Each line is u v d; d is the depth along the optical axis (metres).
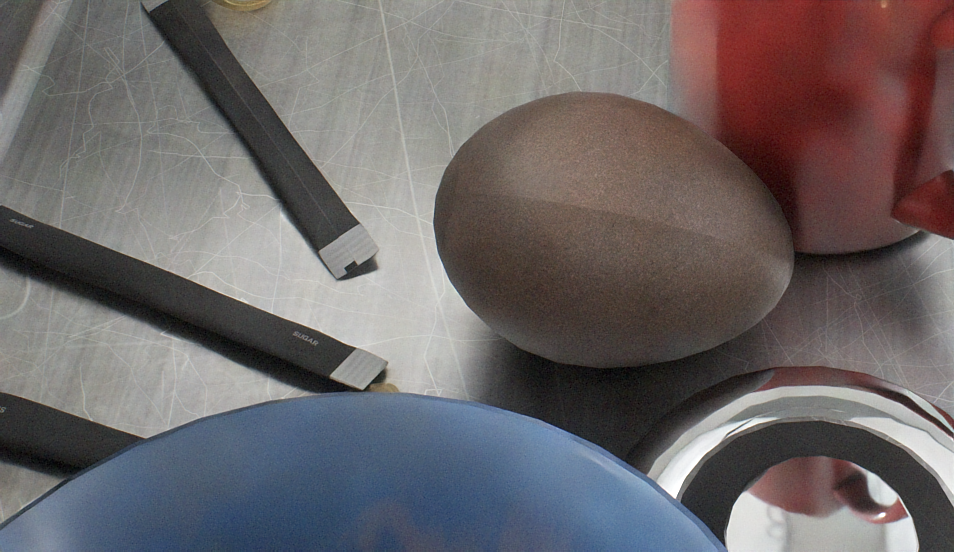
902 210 0.415
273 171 0.427
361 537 0.321
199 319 0.395
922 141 0.402
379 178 0.435
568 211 0.360
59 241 0.405
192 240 0.417
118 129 0.439
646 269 0.363
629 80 0.465
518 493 0.314
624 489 0.304
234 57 0.451
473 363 0.399
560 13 0.480
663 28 0.480
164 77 0.452
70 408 0.383
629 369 0.401
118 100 0.446
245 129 0.436
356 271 0.414
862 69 0.378
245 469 0.310
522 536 0.317
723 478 0.383
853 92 0.383
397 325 0.405
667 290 0.366
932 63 0.382
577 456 0.307
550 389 0.396
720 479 0.383
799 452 0.389
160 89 0.449
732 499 0.380
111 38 0.461
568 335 0.368
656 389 0.398
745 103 0.395
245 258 0.414
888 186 0.409
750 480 0.380
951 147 0.414
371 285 0.412
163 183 0.428
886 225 0.421
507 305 0.368
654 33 0.478
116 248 0.414
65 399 0.384
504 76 0.462
